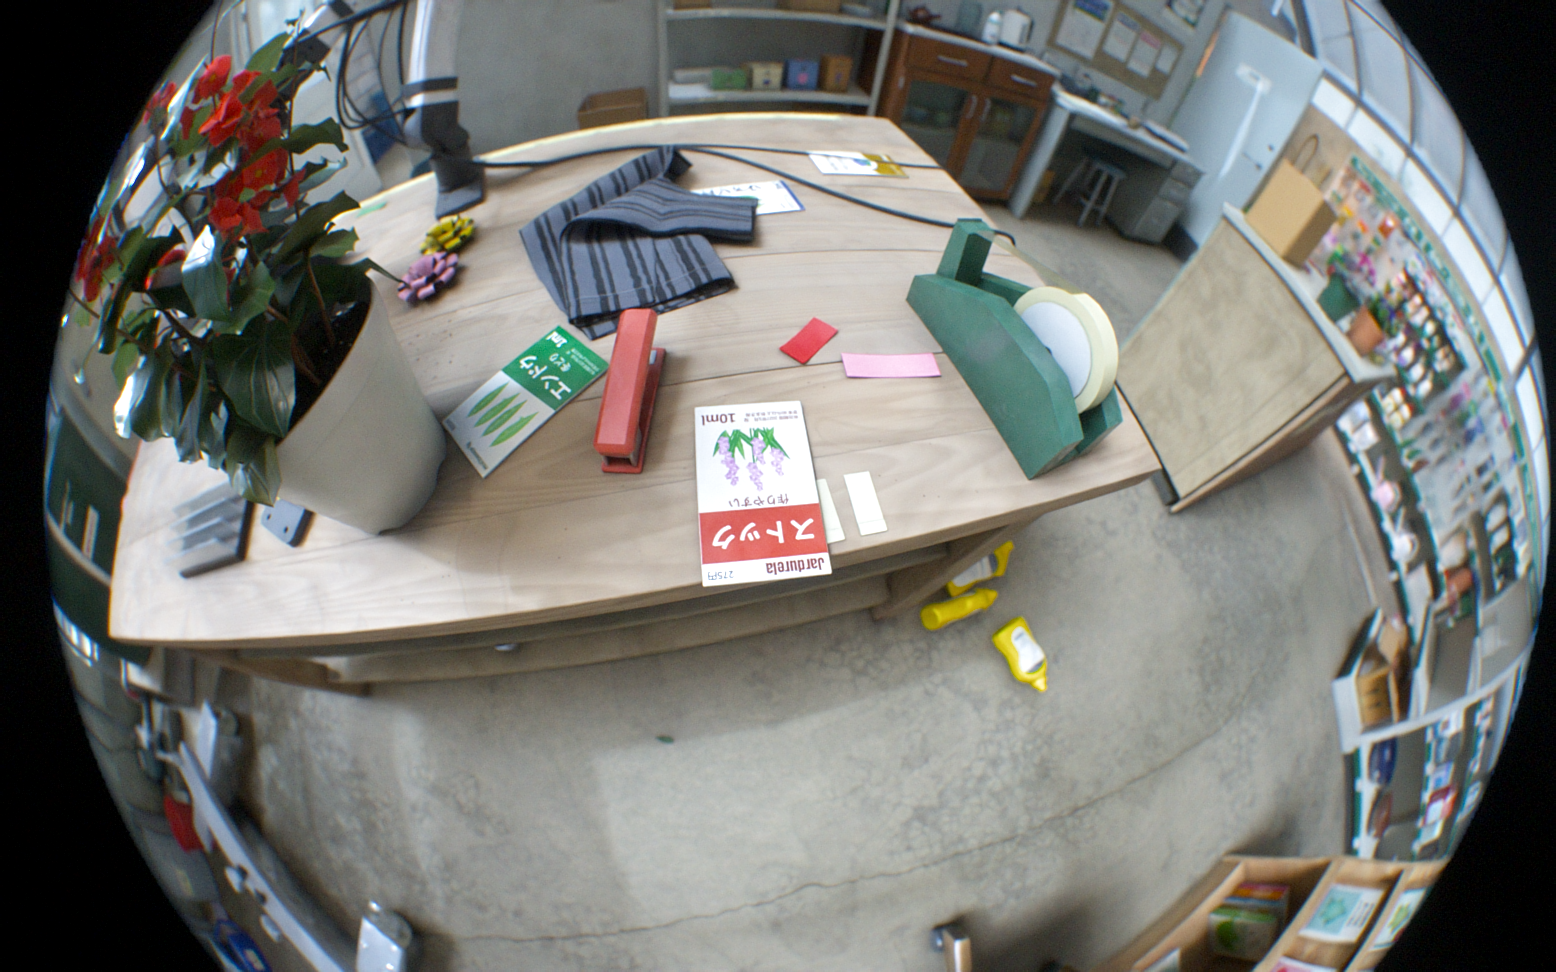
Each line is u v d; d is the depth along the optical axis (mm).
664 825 758
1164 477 1253
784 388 334
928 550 625
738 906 686
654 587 258
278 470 124
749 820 785
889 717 916
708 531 272
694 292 371
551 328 343
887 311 388
